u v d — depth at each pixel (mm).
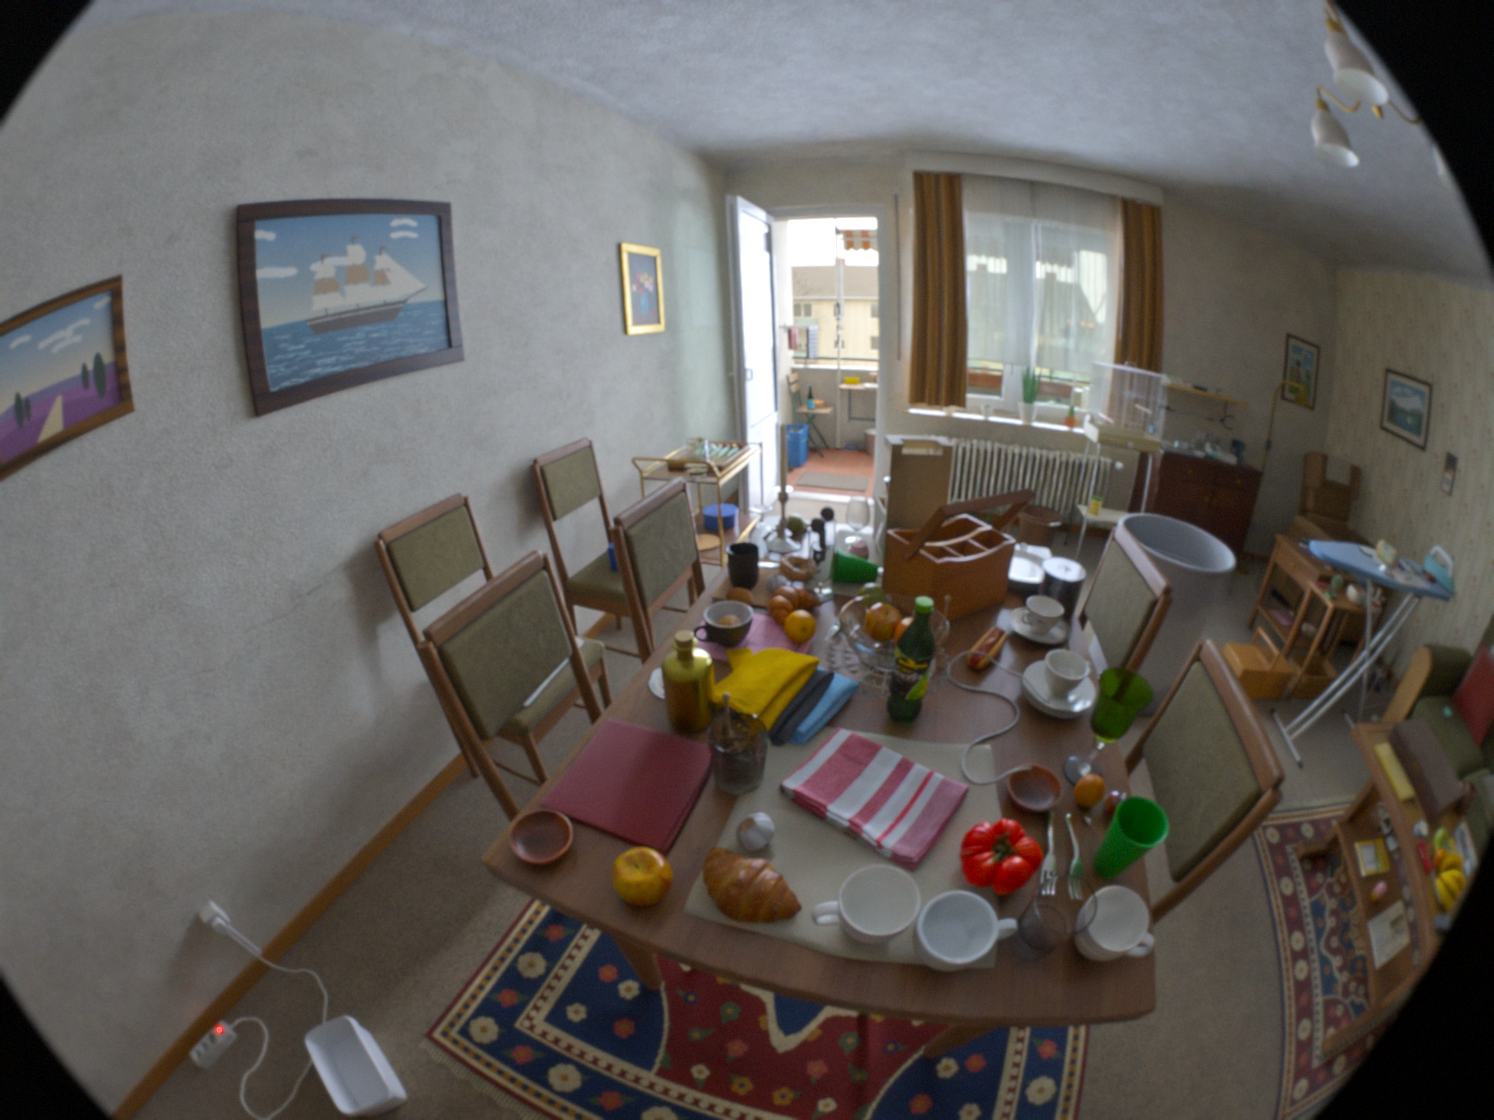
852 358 4970
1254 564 2478
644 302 2398
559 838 608
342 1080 512
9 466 250
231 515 837
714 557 2591
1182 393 2432
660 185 2337
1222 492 2235
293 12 434
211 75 362
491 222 1416
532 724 1258
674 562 1400
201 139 451
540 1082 674
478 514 1641
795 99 1835
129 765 535
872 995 393
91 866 335
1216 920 693
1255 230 1600
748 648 1002
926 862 545
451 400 1452
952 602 1022
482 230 1392
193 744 720
